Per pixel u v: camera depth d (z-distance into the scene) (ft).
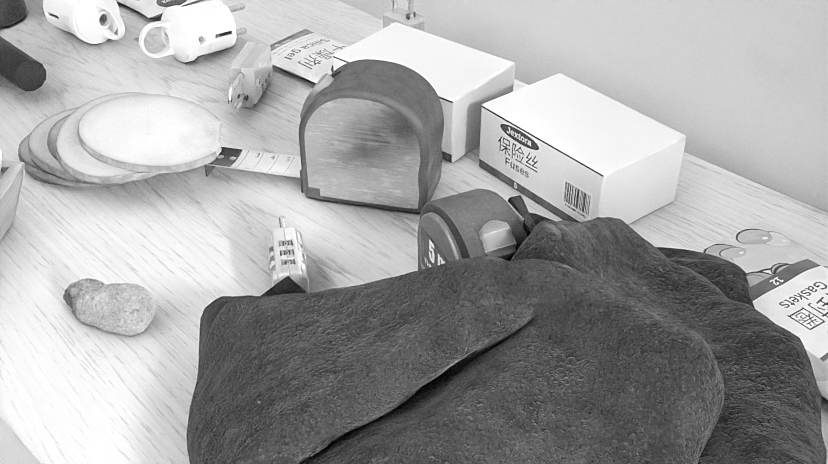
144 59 2.469
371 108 1.804
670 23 2.119
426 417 1.222
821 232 1.862
